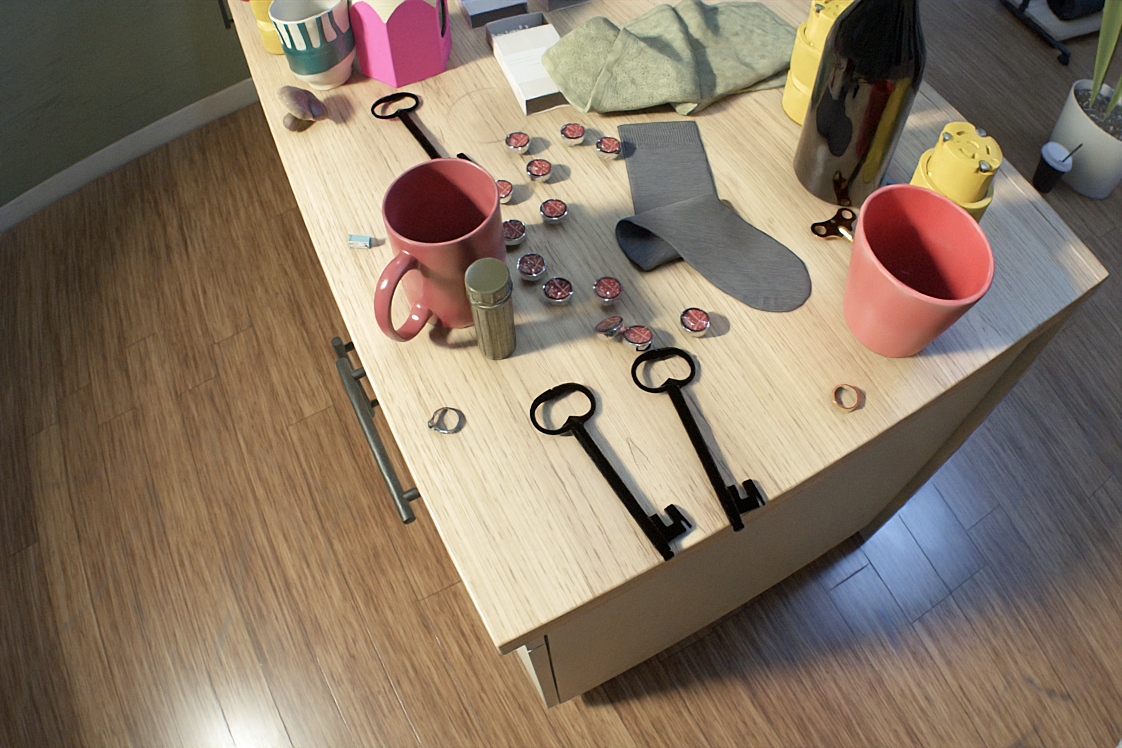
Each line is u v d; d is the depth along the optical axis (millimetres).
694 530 497
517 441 529
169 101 1708
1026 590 1205
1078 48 2088
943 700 1116
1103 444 1349
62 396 1402
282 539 1265
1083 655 1132
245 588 1218
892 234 560
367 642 1180
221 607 1198
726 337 571
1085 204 1695
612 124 687
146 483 1310
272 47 746
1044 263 615
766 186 650
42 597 1180
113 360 1448
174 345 1466
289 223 1625
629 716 1125
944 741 1079
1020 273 608
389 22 649
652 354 554
